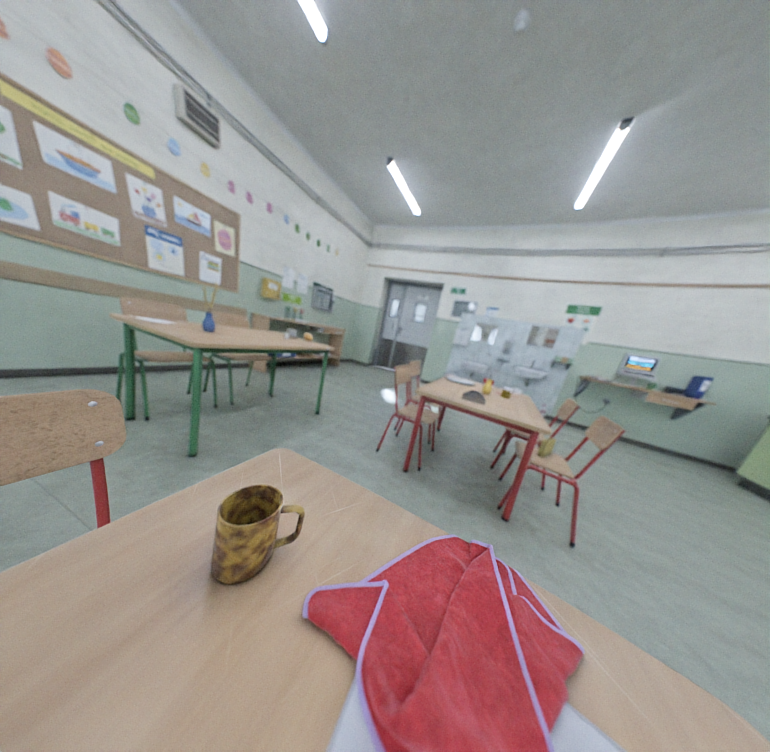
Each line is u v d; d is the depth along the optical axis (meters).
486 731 0.258
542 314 4.275
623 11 1.823
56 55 1.986
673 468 3.246
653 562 1.523
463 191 3.665
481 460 2.241
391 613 0.323
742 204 3.307
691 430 3.736
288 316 4.049
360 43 2.210
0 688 0.252
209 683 0.258
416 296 5.550
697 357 3.634
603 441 1.408
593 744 0.283
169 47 2.394
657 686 0.347
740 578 1.607
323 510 0.468
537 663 0.309
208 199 2.771
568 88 2.224
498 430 3.192
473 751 0.240
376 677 0.265
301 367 4.349
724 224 3.459
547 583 1.194
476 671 0.297
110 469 1.339
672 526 1.944
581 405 4.189
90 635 0.281
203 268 2.866
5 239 1.951
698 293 3.576
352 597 0.336
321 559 0.379
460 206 4.049
